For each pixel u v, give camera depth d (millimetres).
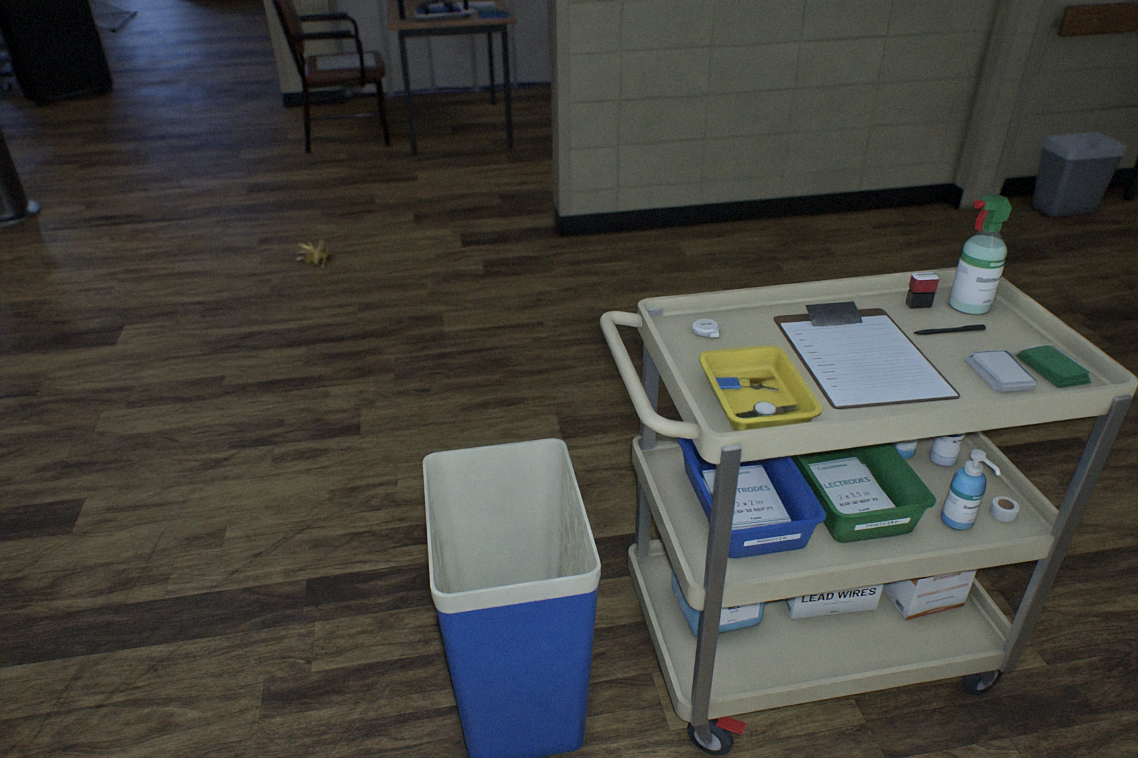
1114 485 2505
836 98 3904
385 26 5840
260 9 8915
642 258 3823
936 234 3989
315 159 4992
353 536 2376
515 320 3373
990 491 1751
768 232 4036
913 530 1660
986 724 1861
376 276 3714
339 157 5015
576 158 3840
